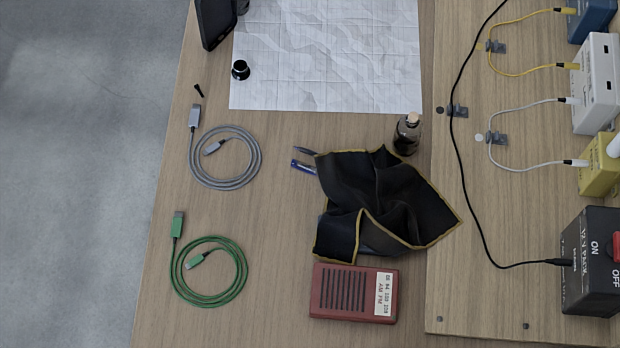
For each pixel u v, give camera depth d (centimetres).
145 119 218.3
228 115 124.4
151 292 113.2
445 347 110.7
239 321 111.8
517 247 115.4
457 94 125.1
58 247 203.6
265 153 121.9
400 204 115.1
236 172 120.6
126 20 230.8
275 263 115.2
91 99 220.5
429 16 132.2
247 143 122.2
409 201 119.1
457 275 113.6
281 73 127.4
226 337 110.8
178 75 127.0
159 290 113.3
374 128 123.9
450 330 110.5
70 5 232.7
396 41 130.1
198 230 116.9
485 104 124.5
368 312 110.1
